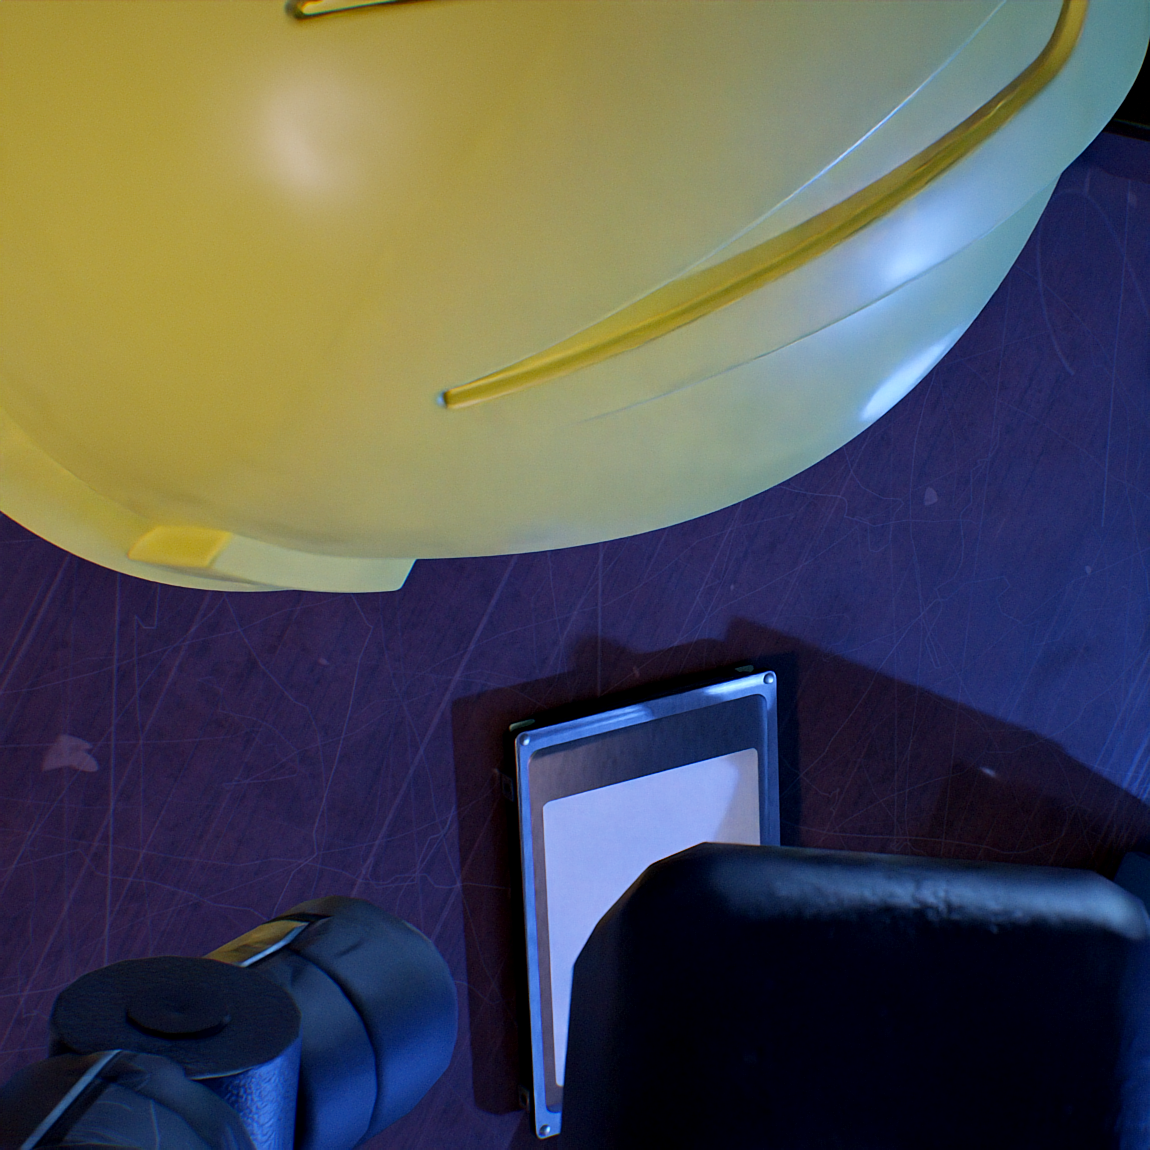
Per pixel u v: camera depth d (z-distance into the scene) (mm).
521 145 484
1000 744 787
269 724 671
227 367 509
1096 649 797
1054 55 536
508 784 704
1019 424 765
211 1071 227
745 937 101
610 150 487
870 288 519
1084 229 761
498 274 493
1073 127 544
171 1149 220
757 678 731
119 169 495
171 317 506
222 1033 232
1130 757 813
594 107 484
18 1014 656
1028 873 104
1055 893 103
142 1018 232
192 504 554
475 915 713
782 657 743
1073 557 785
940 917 102
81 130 497
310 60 480
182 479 543
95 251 506
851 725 759
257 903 681
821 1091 100
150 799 660
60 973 659
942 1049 101
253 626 663
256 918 682
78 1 492
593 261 494
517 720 706
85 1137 216
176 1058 229
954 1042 101
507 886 716
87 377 528
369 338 499
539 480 527
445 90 480
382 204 486
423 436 514
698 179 493
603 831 718
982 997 101
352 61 479
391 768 691
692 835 732
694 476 541
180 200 493
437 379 504
